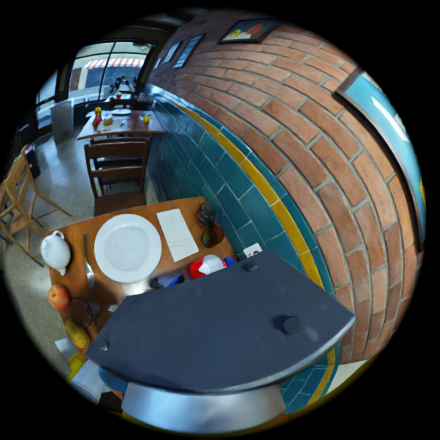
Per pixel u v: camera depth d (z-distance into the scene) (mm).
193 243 484
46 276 313
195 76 424
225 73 300
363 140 87
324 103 127
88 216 848
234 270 68
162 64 676
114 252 316
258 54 140
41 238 387
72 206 759
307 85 127
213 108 440
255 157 382
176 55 435
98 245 288
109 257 299
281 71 150
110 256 303
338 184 201
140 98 1219
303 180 283
